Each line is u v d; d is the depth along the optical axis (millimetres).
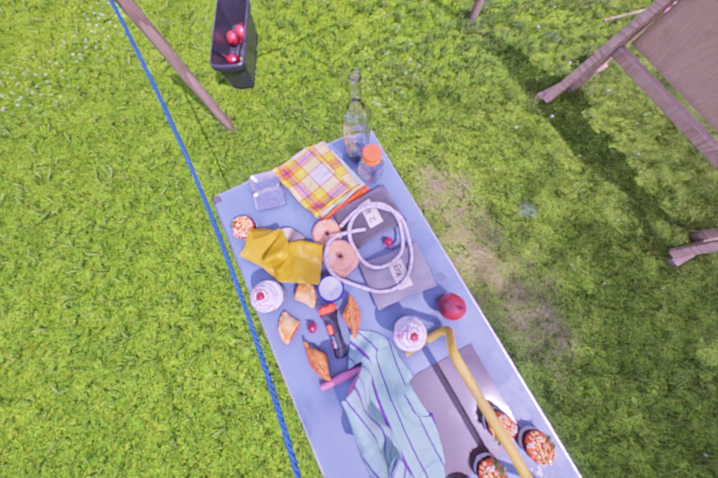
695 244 1218
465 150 1494
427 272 695
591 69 1405
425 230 759
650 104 1539
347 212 720
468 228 1387
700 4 1005
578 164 1459
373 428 517
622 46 1249
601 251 1344
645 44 1192
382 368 671
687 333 1244
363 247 751
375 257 744
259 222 775
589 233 1367
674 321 1258
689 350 1227
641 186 1421
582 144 1488
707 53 1044
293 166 803
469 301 710
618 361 1222
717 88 1062
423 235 756
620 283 1305
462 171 1464
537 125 1522
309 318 708
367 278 700
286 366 682
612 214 1388
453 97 1579
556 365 1224
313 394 665
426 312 706
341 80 1625
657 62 1183
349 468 626
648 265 1322
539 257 1343
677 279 1303
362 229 698
